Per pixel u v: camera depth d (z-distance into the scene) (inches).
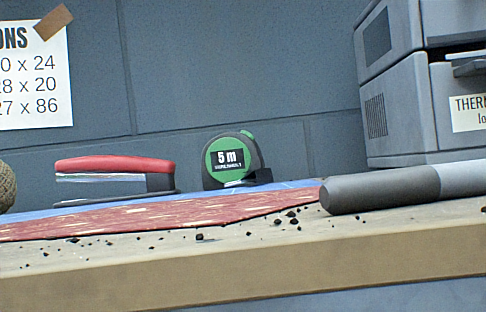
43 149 37.46
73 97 37.46
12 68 37.42
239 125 37.34
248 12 37.38
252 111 37.34
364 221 9.70
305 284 8.82
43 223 18.83
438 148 24.33
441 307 9.21
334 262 8.82
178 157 37.37
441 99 24.26
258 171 29.26
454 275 8.82
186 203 19.35
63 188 37.43
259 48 37.36
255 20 37.37
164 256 8.88
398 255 8.81
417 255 8.81
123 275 8.85
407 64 25.20
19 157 37.47
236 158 32.45
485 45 29.06
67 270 8.86
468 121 24.23
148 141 37.39
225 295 8.84
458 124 24.23
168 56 37.41
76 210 25.81
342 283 8.82
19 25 37.43
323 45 37.32
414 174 11.74
